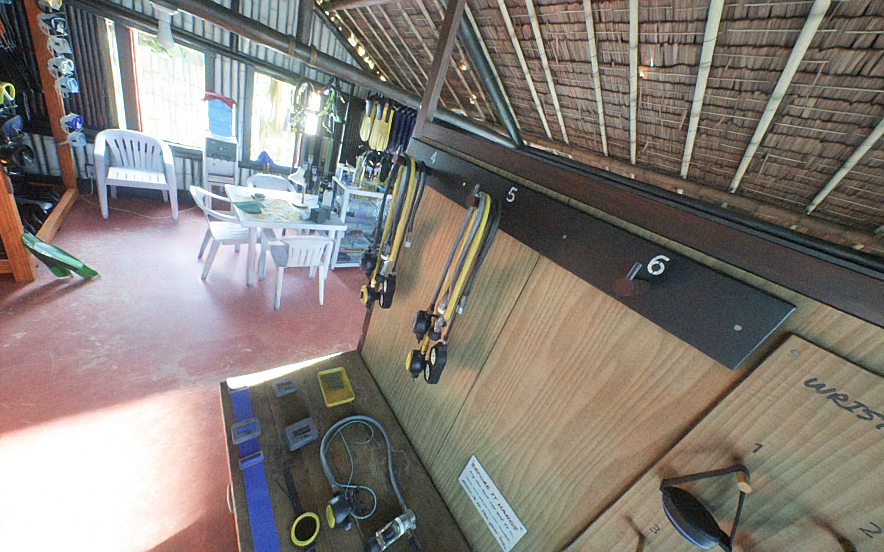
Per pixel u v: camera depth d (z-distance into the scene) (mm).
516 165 709
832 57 1089
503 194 717
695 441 464
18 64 2286
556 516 662
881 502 340
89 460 1352
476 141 802
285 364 2145
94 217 2891
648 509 516
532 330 692
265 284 2860
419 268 1019
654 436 516
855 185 1401
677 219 481
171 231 3110
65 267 2091
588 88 1991
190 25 3030
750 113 1440
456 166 836
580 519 621
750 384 416
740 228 1813
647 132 1982
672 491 446
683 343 481
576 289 610
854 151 1284
